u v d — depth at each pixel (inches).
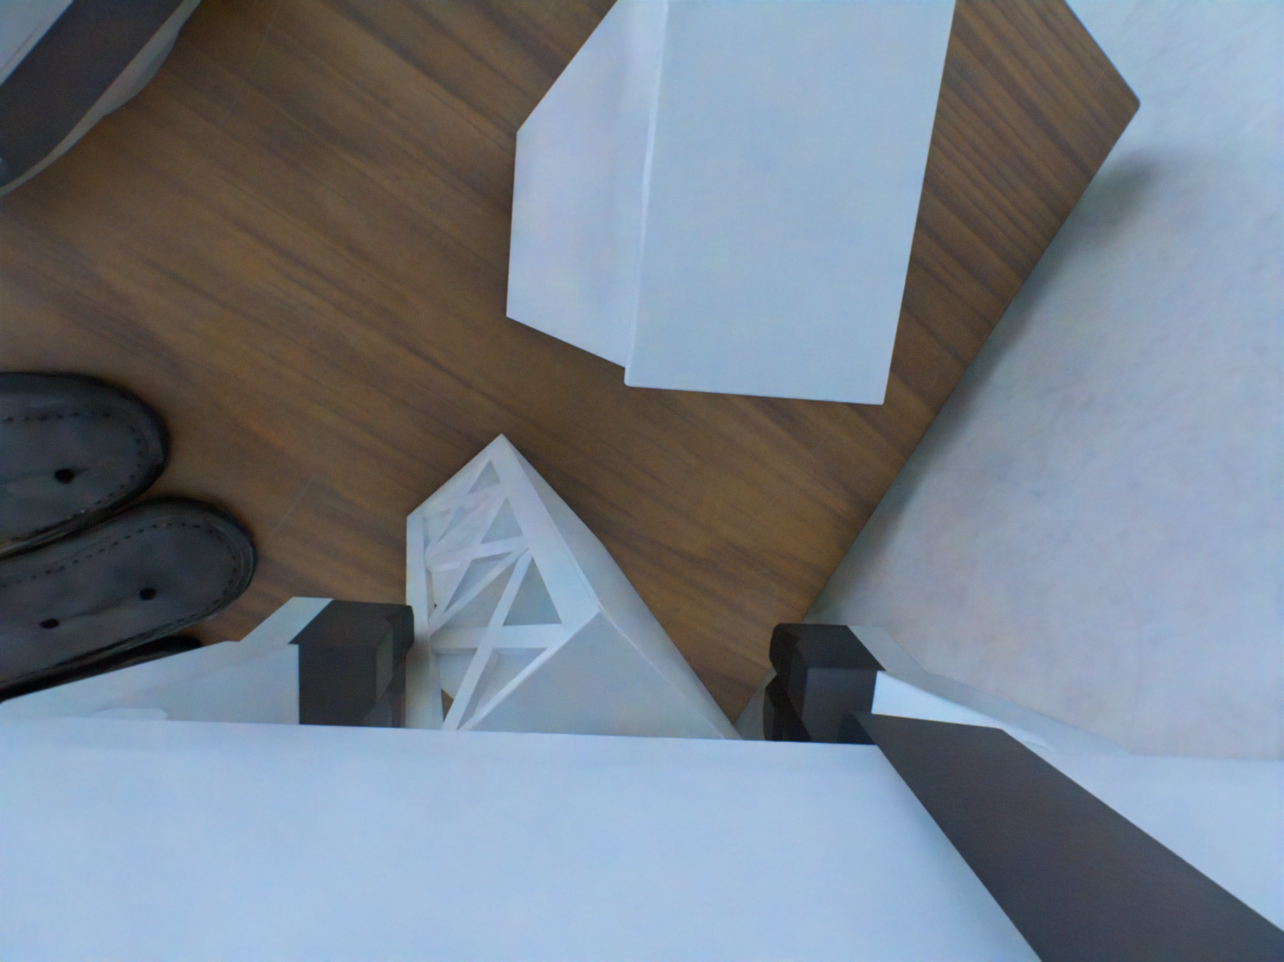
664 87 2.39
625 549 6.74
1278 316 5.70
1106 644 5.53
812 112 2.57
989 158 6.88
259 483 5.64
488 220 5.67
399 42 5.19
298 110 5.10
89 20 3.72
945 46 2.66
